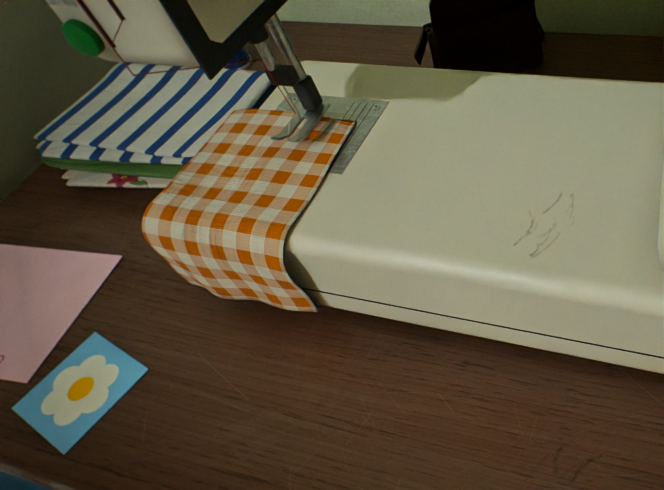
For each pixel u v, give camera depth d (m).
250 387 0.371
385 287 0.342
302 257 0.344
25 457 0.362
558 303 0.301
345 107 0.409
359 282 0.347
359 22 0.661
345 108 0.408
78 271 0.456
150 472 0.344
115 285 0.442
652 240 0.301
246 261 0.351
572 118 0.369
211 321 0.408
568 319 0.310
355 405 0.353
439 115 0.389
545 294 0.299
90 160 0.505
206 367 0.385
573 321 0.310
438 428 0.337
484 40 0.501
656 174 0.329
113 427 0.367
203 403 0.368
